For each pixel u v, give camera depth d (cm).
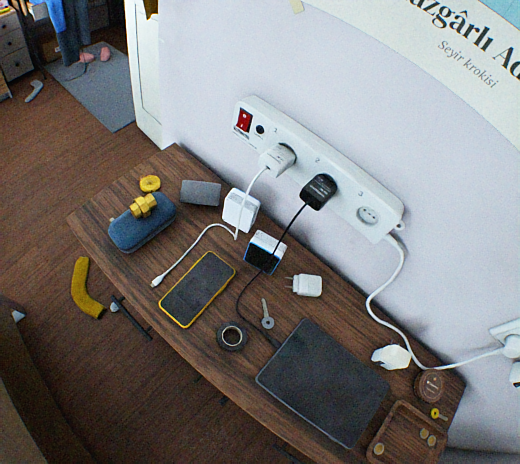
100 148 156.9
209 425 102.0
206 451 96.1
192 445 96.1
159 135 154.9
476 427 68.0
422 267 47.6
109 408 95.2
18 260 113.1
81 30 160.7
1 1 124.5
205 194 60.5
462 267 41.3
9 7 131.4
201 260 57.3
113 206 59.7
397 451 45.4
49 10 127.2
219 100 54.0
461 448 85.5
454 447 89.0
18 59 159.2
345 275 64.7
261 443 102.2
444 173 34.5
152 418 98.0
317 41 33.8
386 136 37.2
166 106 67.0
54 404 77.7
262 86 45.2
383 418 49.3
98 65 198.2
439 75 26.8
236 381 48.4
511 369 40.9
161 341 115.1
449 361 58.1
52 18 133.1
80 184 142.0
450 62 24.9
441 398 53.3
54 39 195.2
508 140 25.6
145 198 53.3
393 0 24.1
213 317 53.4
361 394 50.4
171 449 93.3
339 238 58.1
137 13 100.0
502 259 35.0
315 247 65.4
